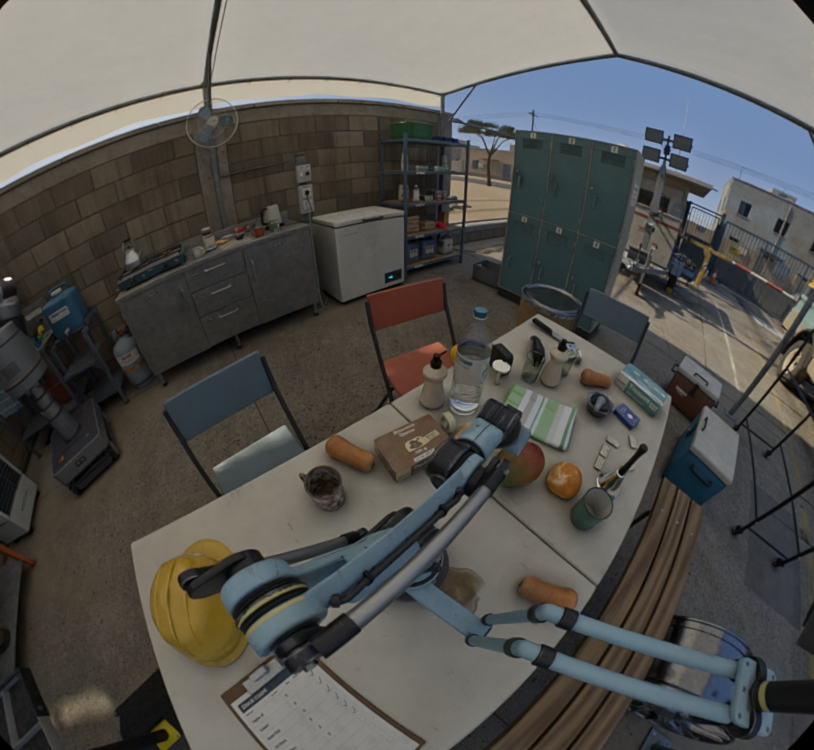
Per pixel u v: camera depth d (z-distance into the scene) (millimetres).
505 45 1306
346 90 2040
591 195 1711
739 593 561
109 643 528
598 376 864
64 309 1180
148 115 1138
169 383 2016
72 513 981
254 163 2076
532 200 2174
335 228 2347
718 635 302
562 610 180
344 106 2196
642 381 818
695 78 683
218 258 1809
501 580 469
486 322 2611
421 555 182
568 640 738
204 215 2063
